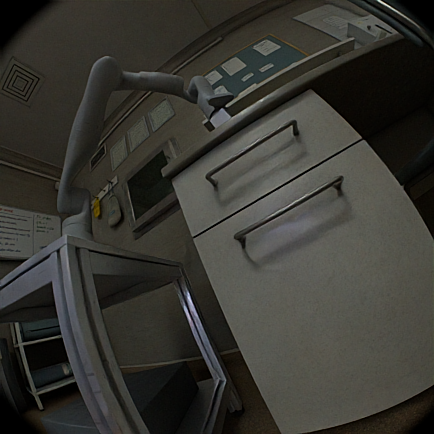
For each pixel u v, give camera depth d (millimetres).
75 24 756
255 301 304
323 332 248
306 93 325
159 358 1000
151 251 1154
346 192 270
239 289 320
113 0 734
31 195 1469
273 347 276
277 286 294
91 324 176
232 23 1233
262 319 293
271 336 281
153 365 1003
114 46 1087
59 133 1517
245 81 1066
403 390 163
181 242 1063
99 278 244
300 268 283
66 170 422
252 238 326
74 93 1266
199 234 380
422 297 190
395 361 186
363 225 252
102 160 1682
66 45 863
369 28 617
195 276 987
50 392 782
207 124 886
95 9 732
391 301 213
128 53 1201
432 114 523
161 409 255
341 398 207
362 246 248
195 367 886
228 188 364
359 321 228
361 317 228
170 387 320
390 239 230
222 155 383
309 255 281
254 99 840
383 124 593
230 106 832
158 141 1321
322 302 259
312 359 245
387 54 262
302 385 240
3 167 1219
